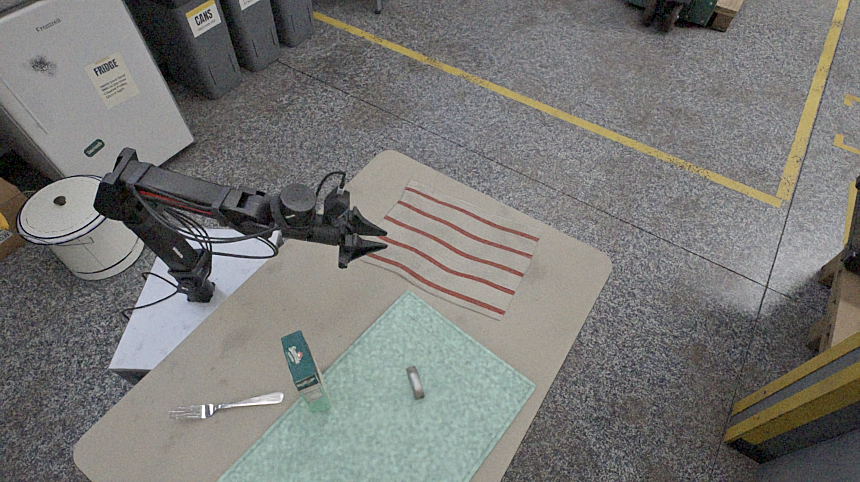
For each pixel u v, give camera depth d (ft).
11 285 6.351
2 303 6.194
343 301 3.544
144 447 2.935
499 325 3.450
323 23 10.159
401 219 4.000
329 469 2.867
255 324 3.425
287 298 3.552
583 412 5.495
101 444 2.941
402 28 10.093
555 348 3.353
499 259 3.781
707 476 5.121
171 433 2.985
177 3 7.115
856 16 10.652
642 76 9.242
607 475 5.112
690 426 5.422
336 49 9.612
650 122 8.459
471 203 4.118
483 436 2.990
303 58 9.417
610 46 9.820
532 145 8.070
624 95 8.892
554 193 7.447
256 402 3.079
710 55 9.687
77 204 5.860
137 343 3.632
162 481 2.827
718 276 6.601
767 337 6.077
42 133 5.870
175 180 2.782
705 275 6.607
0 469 5.057
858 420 3.986
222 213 2.835
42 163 6.678
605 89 8.988
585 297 3.595
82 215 5.782
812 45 9.954
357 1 10.703
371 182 4.242
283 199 2.720
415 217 4.015
